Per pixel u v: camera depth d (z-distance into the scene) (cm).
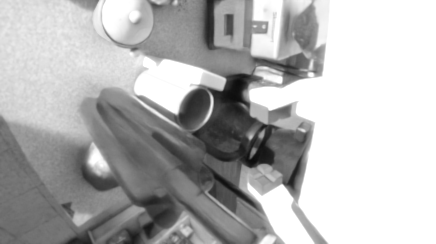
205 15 35.7
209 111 27.5
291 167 25.9
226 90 43.8
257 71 58.2
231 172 287.3
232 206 351.7
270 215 10.2
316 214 6.0
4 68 15.0
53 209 95.5
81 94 23.6
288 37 30.4
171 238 130.9
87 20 20.7
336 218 5.3
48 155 22.0
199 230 142.8
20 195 77.2
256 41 31.0
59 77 20.5
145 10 19.4
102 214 128.6
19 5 14.2
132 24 18.7
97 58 23.7
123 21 17.9
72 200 26.8
